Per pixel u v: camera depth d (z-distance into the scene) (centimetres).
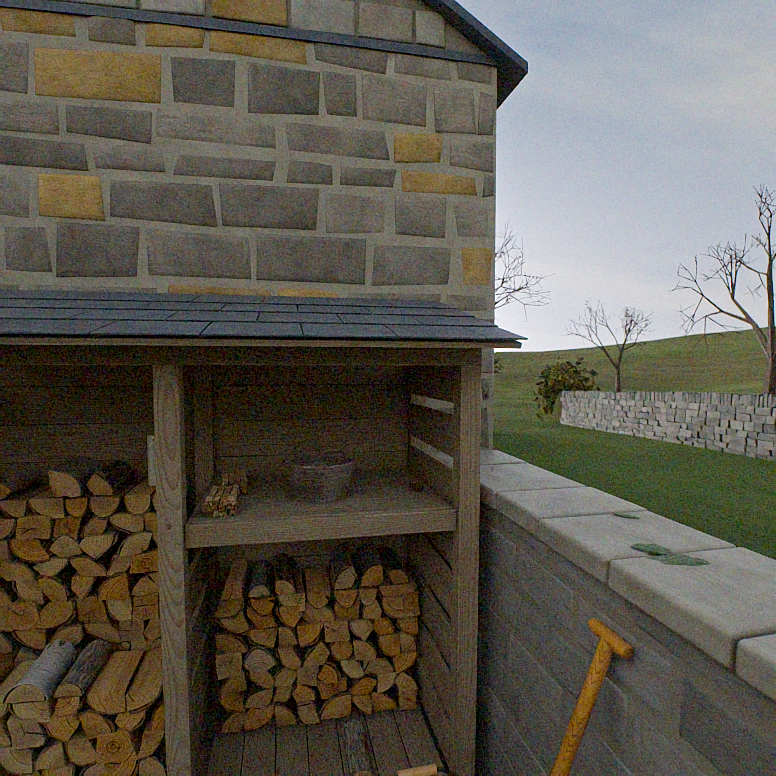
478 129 227.9
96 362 134.1
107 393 197.3
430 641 192.8
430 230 225.6
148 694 154.2
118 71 195.5
